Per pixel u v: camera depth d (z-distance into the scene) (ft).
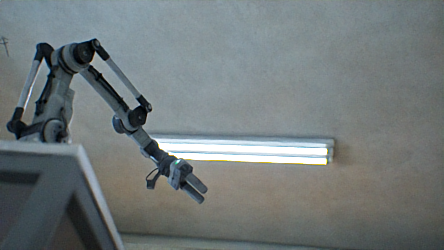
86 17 7.827
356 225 10.752
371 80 7.798
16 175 1.632
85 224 1.798
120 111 3.368
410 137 8.562
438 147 8.625
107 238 1.971
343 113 8.412
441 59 7.302
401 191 9.660
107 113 9.429
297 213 10.804
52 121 2.703
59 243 2.129
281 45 7.587
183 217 11.715
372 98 8.064
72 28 8.039
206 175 10.357
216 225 11.730
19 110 2.825
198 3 7.284
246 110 8.746
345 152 9.116
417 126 8.349
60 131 2.686
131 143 9.983
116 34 7.975
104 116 9.508
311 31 7.315
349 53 7.491
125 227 12.506
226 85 8.385
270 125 8.925
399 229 10.590
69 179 1.600
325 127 8.728
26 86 2.937
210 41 7.757
